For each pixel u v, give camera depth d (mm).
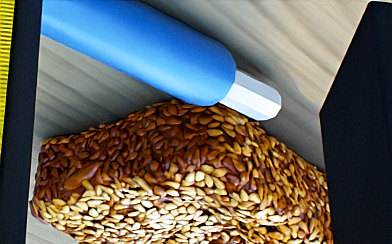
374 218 80
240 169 200
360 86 86
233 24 190
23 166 74
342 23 187
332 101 93
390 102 80
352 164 86
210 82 189
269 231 221
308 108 216
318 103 214
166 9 187
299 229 218
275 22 188
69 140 231
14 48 79
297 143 230
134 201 221
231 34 193
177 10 187
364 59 85
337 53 196
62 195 225
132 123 219
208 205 216
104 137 224
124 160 216
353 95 87
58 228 235
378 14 85
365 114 84
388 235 77
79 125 230
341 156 89
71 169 226
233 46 197
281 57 199
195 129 207
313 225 218
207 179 203
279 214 207
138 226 230
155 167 207
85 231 233
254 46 196
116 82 212
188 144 205
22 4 82
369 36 85
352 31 189
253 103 198
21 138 75
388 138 79
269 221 208
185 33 185
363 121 84
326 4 182
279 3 183
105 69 207
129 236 235
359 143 85
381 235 78
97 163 219
